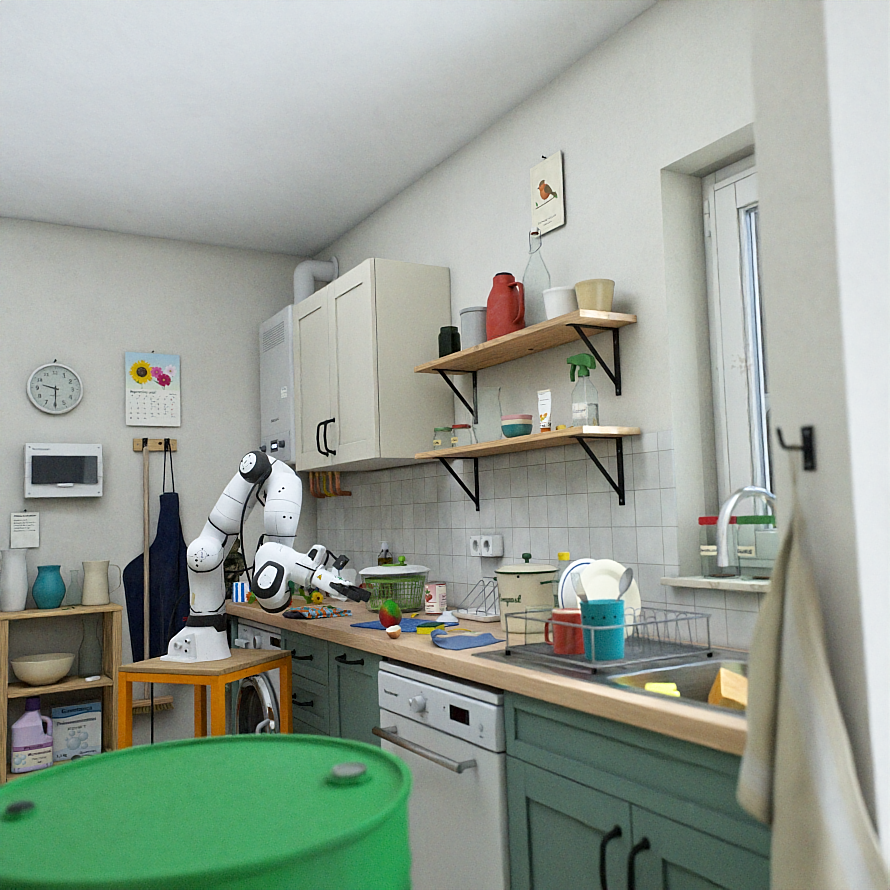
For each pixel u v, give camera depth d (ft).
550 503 8.961
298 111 9.561
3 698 11.235
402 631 8.454
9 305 12.470
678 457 7.519
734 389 7.484
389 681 7.766
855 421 3.681
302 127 9.947
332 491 13.428
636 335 7.917
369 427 10.250
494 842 6.313
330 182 11.574
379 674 7.943
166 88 8.991
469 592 10.312
